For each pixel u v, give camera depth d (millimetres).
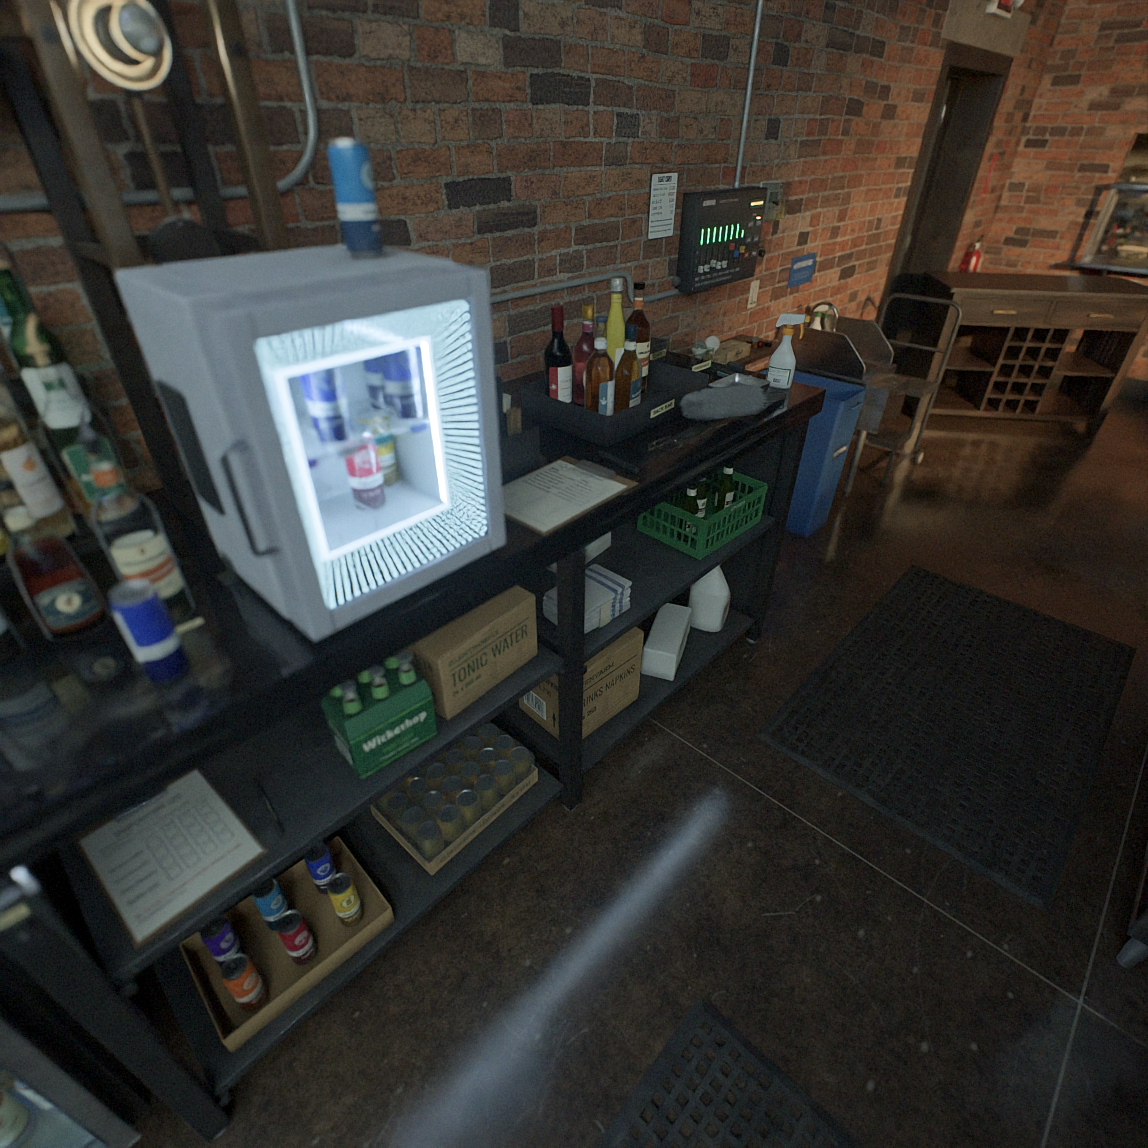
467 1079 1426
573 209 2020
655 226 2319
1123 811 1994
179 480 1430
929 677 2471
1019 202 5088
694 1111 1381
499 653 1507
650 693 2229
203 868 1156
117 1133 1189
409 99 1527
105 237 974
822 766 2122
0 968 956
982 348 4636
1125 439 4418
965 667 2530
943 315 4335
